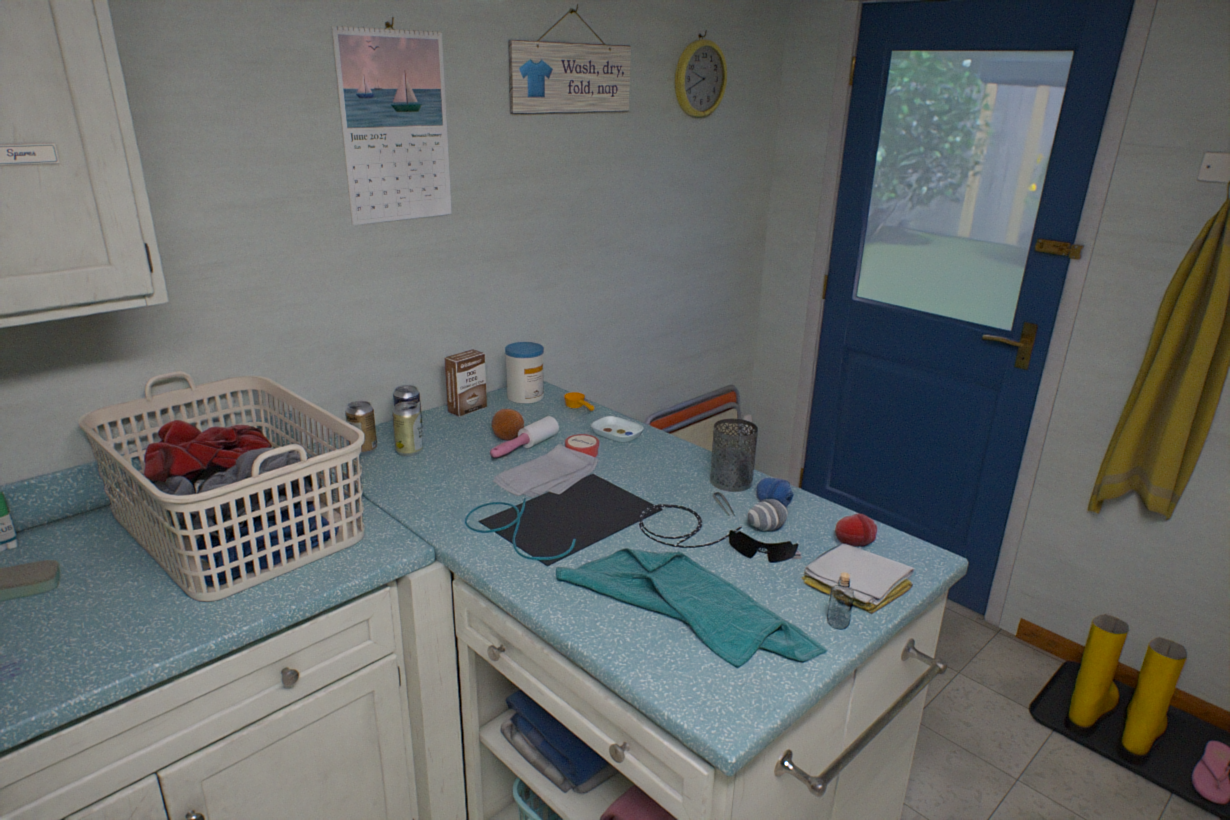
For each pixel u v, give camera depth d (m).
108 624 1.392
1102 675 2.337
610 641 1.380
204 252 1.767
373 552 1.611
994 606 2.891
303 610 1.463
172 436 1.694
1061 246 2.425
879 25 2.671
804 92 2.905
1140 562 2.512
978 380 2.738
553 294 2.498
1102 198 2.332
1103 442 2.498
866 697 1.517
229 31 1.678
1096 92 2.291
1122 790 2.259
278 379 1.966
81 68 1.266
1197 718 2.487
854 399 3.103
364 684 1.637
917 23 2.585
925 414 2.910
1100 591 2.620
